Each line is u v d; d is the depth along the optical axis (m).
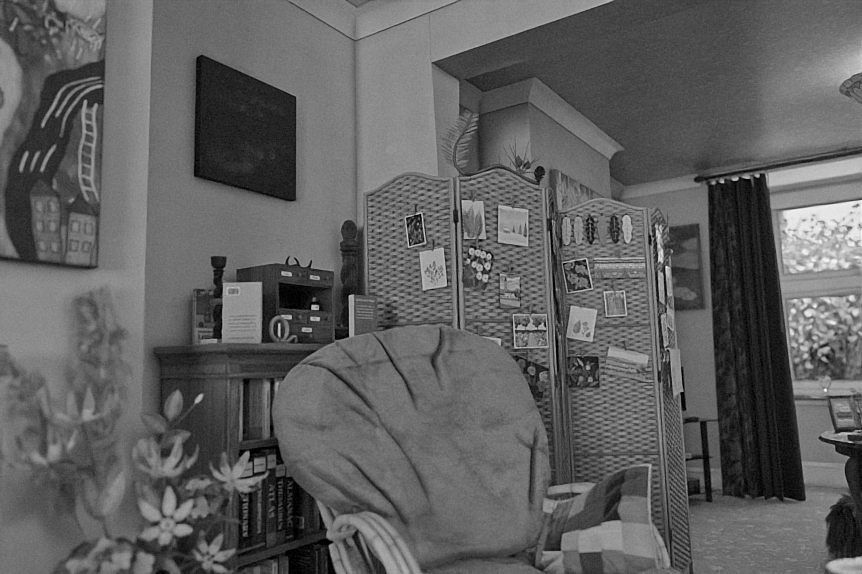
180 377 1.903
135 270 1.629
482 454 2.021
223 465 1.449
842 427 3.729
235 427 1.801
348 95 2.855
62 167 1.465
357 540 2.329
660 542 1.677
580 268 3.051
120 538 1.299
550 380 2.590
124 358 1.584
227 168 2.235
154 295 1.999
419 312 2.526
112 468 1.536
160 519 1.273
